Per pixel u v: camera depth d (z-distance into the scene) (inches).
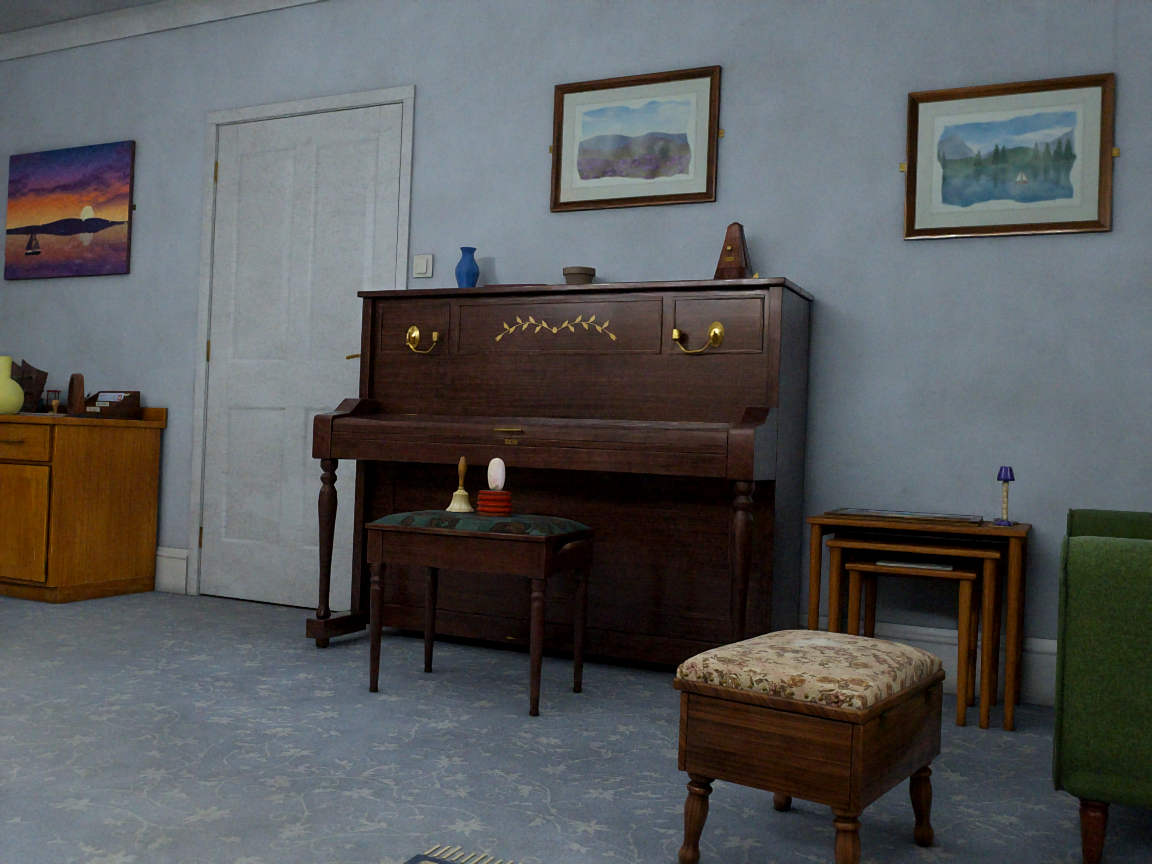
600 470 121.98
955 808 85.52
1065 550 73.30
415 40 164.00
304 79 173.23
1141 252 120.45
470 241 158.86
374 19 167.46
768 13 139.93
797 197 137.71
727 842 76.35
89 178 192.96
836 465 134.76
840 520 117.92
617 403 132.50
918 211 130.98
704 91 143.34
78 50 196.51
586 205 150.14
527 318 138.25
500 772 90.55
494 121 157.56
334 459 140.09
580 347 134.87
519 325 138.74
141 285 187.98
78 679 117.39
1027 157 125.72
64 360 196.05
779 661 69.64
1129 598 71.47
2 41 202.78
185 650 135.14
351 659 133.80
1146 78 120.60
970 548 114.17
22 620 150.91
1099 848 73.69
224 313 179.54
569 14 152.61
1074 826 82.19
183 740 96.09
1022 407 125.50
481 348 141.13
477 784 87.15
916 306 130.99
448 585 142.93
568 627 134.68
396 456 134.14
